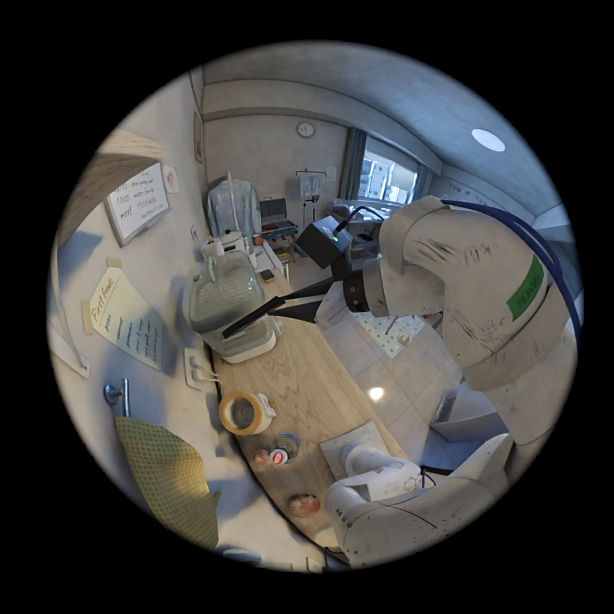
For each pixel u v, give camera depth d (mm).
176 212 422
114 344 88
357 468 215
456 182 2162
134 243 165
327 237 142
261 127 972
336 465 286
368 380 1271
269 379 482
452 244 56
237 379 466
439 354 1434
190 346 383
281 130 1116
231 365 497
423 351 1470
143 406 101
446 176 2287
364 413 416
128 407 53
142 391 116
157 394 151
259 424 284
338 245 149
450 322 78
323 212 2562
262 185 1712
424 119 617
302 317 212
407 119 841
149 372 157
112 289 100
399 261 116
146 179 138
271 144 1254
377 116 987
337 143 1544
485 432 357
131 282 160
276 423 383
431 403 1057
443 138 863
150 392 135
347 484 109
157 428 73
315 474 271
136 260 178
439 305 127
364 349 1489
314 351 567
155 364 184
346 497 68
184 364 303
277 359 535
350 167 1906
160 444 58
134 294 167
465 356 66
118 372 79
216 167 1166
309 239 149
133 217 137
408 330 1662
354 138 1436
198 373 319
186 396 244
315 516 145
